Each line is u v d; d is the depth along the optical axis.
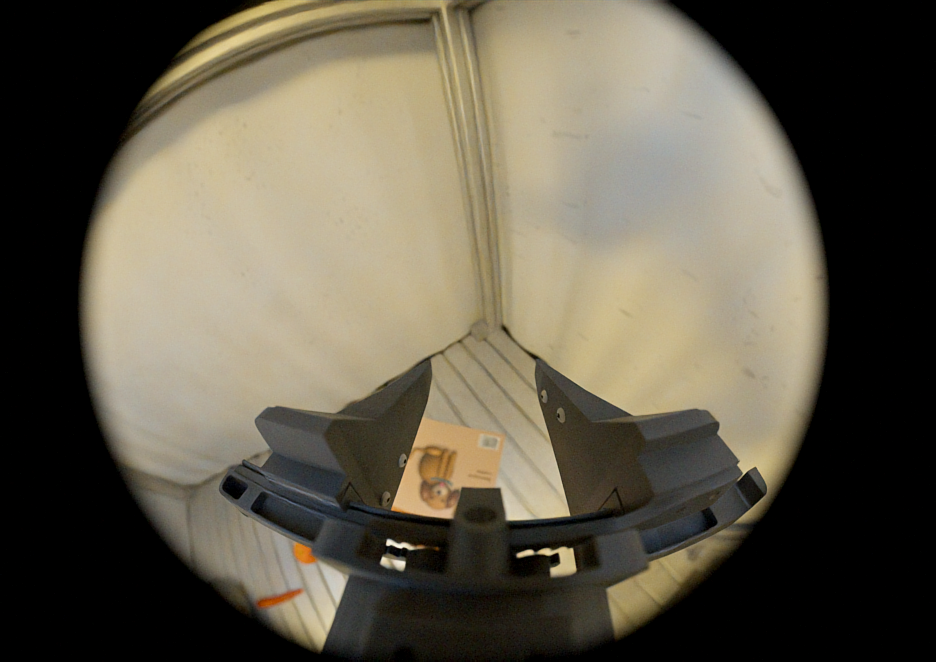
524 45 0.168
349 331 0.438
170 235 0.174
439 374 0.588
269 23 0.092
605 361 0.357
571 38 0.130
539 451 0.417
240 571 0.227
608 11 0.083
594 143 0.193
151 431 0.237
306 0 0.092
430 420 0.502
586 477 0.059
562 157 0.242
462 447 0.448
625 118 0.146
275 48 0.132
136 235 0.138
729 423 0.160
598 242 0.258
